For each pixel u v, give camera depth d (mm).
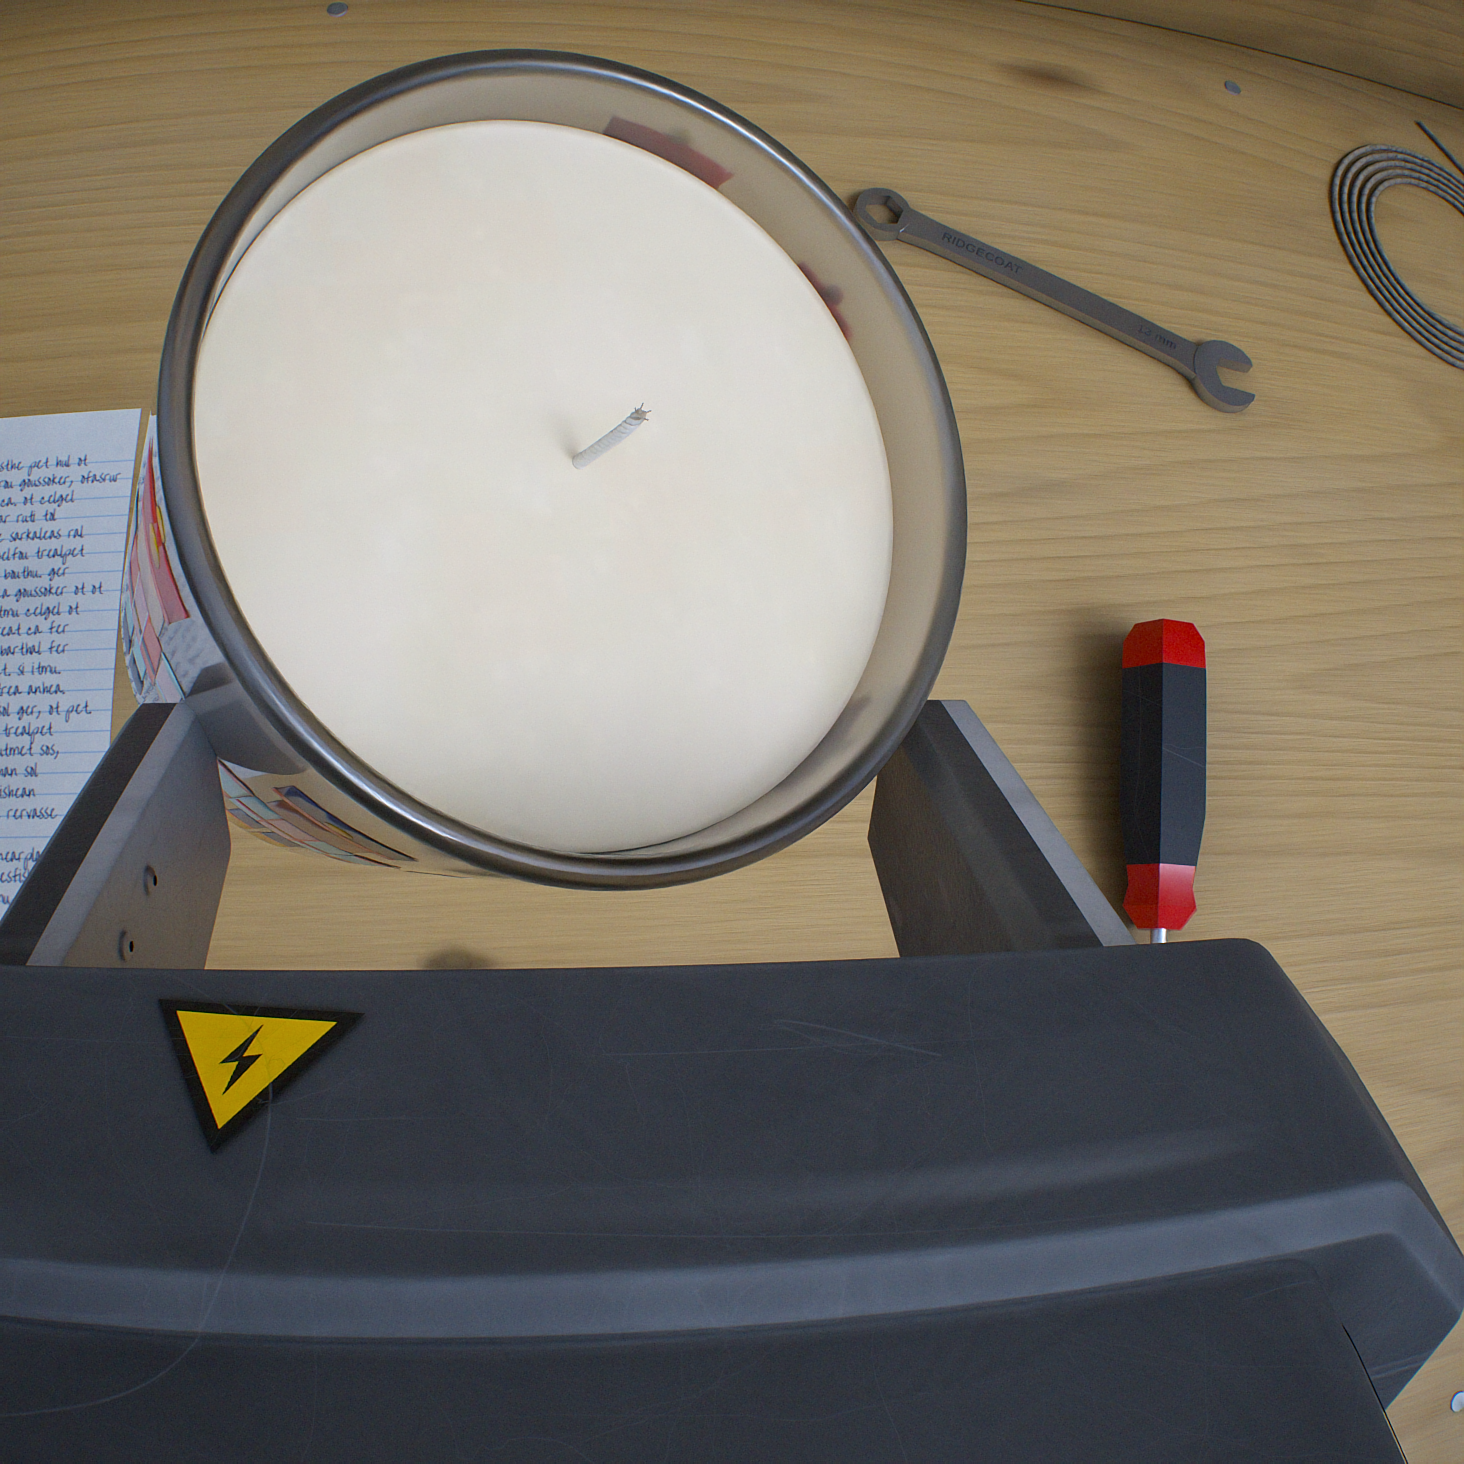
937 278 456
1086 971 77
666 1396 54
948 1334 58
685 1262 58
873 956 389
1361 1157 65
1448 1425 378
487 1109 65
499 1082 66
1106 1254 60
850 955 387
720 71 467
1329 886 421
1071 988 76
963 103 483
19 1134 59
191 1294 54
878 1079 69
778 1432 53
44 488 381
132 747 118
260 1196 58
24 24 426
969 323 453
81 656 370
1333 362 482
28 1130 59
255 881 363
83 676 369
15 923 90
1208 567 444
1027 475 441
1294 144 515
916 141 473
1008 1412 54
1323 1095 69
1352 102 534
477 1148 63
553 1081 67
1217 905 412
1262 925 413
